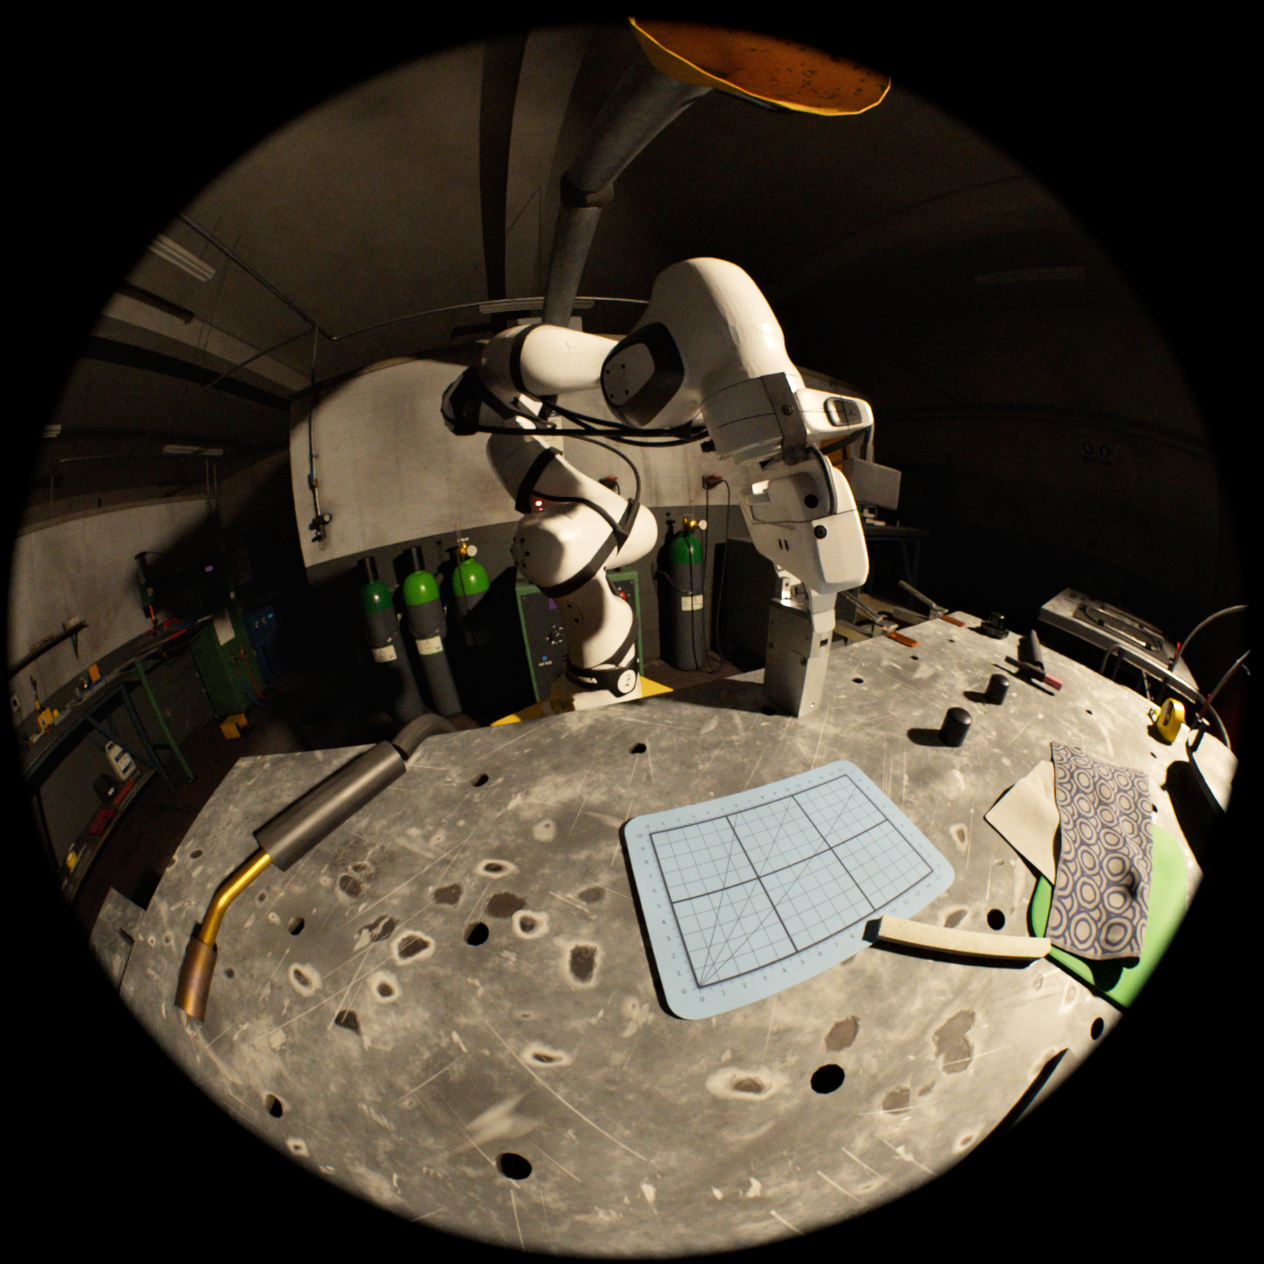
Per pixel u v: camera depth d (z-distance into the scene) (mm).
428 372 1379
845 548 173
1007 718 222
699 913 143
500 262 2200
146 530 891
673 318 197
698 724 304
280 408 3393
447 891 156
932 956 82
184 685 1413
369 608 1513
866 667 365
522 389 387
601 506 485
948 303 1784
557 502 531
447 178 790
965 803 161
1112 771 88
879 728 261
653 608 2256
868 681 336
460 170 748
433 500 1658
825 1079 262
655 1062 73
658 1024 91
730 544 2049
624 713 329
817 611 241
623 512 502
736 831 191
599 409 1733
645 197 1421
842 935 113
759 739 275
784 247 1945
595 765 264
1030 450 1917
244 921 84
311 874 141
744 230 1790
